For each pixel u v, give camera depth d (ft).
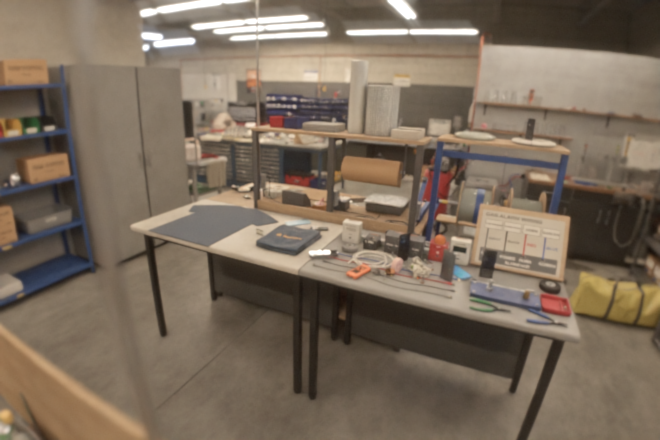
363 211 8.817
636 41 17.240
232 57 29.714
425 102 24.576
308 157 22.842
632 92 12.491
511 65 14.112
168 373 7.271
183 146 13.339
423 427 6.267
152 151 12.081
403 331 7.754
